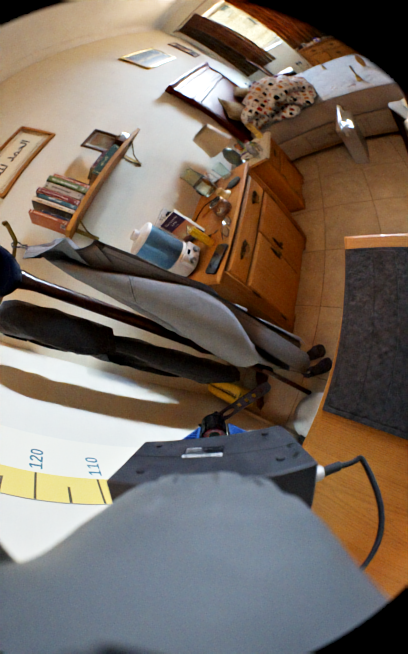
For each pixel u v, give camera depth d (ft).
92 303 1.863
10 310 1.319
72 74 1.561
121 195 3.044
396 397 0.355
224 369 2.316
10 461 0.691
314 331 3.124
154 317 1.902
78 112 2.171
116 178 2.931
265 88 1.807
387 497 0.216
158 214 3.405
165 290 1.638
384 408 0.390
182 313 1.703
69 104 2.000
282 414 3.226
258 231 2.777
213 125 3.552
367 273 0.548
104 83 2.038
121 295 1.588
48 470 0.770
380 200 1.675
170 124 3.067
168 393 3.439
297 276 3.463
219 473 0.190
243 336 1.953
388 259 0.440
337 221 2.794
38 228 2.578
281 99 1.759
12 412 1.118
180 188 3.499
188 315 1.721
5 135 1.716
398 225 1.429
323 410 0.630
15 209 2.323
